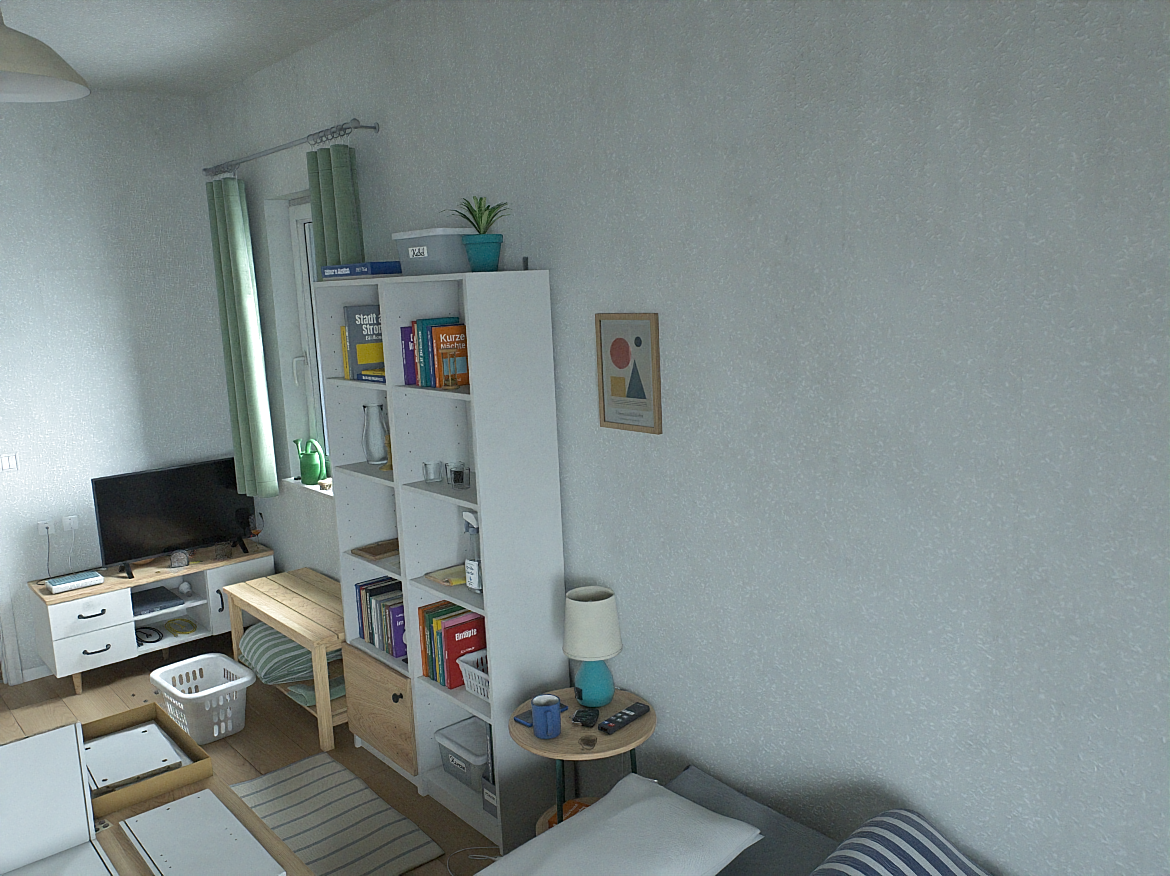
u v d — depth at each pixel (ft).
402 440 10.337
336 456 11.632
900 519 6.865
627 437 8.989
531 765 9.896
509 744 9.679
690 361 8.227
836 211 6.912
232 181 14.238
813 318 7.193
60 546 15.046
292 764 11.816
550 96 9.149
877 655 7.182
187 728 12.973
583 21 8.656
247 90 14.467
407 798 10.945
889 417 6.816
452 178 10.617
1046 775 6.309
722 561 8.271
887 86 6.478
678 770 9.102
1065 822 6.258
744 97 7.399
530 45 9.270
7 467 14.443
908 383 6.663
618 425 8.984
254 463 15.021
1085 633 5.980
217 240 14.824
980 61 5.981
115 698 14.103
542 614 9.797
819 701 7.670
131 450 15.578
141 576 14.720
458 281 10.581
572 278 9.278
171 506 15.174
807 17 6.877
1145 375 5.513
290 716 13.203
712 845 6.775
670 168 8.092
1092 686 5.996
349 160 11.573
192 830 7.691
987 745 6.600
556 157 9.207
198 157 15.820
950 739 6.812
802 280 7.221
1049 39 5.659
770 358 7.558
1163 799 5.776
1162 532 5.563
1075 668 6.060
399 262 10.486
